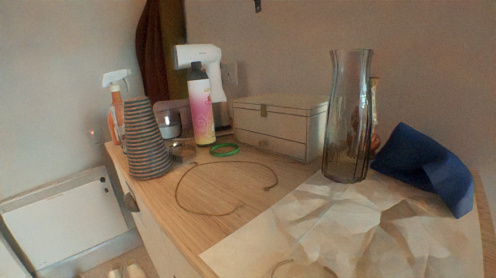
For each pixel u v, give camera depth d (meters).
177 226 0.250
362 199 0.271
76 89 0.873
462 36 0.264
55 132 0.836
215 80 0.627
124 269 1.050
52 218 0.802
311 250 0.200
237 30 0.684
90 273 0.987
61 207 0.833
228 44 0.737
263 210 0.273
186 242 0.224
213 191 0.326
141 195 0.323
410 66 0.359
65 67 0.812
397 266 0.161
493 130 0.262
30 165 0.764
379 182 0.305
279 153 0.443
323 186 0.315
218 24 0.744
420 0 0.298
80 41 0.831
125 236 1.172
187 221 0.259
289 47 0.561
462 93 0.295
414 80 0.361
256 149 0.485
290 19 0.530
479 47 0.246
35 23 0.655
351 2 0.402
